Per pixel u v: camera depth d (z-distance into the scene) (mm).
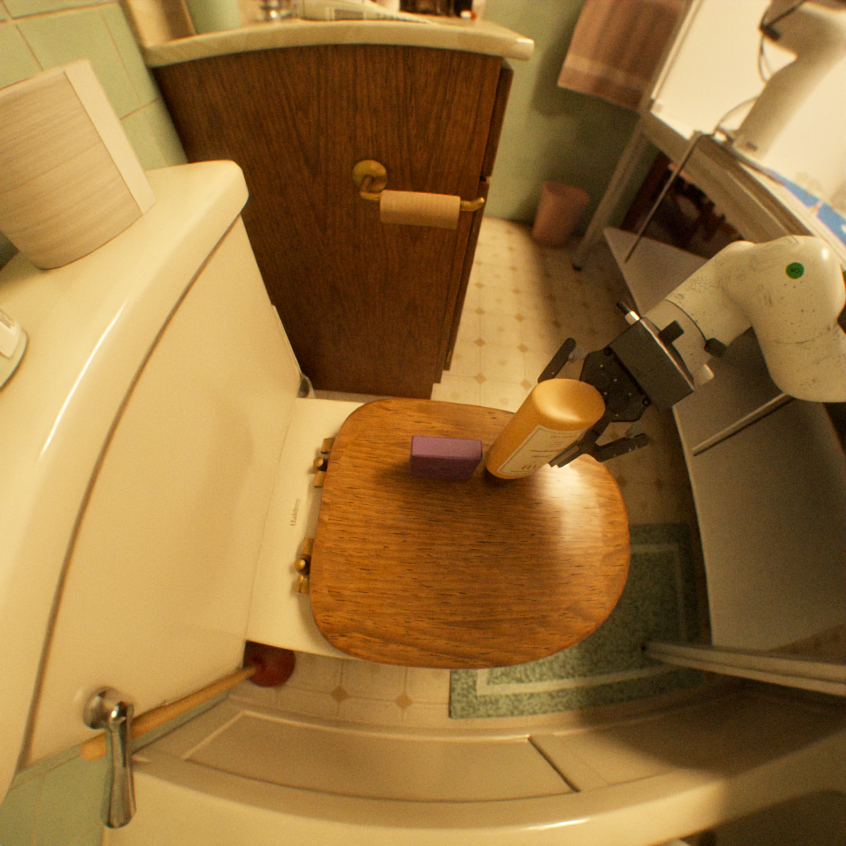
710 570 605
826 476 750
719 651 485
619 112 923
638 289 987
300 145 359
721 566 610
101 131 118
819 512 691
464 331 1121
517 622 362
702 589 806
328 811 303
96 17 150
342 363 849
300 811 292
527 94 932
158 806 253
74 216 132
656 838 275
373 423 453
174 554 224
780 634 540
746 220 470
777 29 284
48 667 102
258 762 396
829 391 172
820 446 801
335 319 699
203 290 227
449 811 330
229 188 211
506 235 1414
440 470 401
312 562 372
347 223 483
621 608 768
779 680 346
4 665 76
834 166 660
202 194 191
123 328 146
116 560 161
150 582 193
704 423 774
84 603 132
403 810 327
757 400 843
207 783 298
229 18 227
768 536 648
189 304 214
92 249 154
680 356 250
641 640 732
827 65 268
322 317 694
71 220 132
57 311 133
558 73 840
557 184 1236
